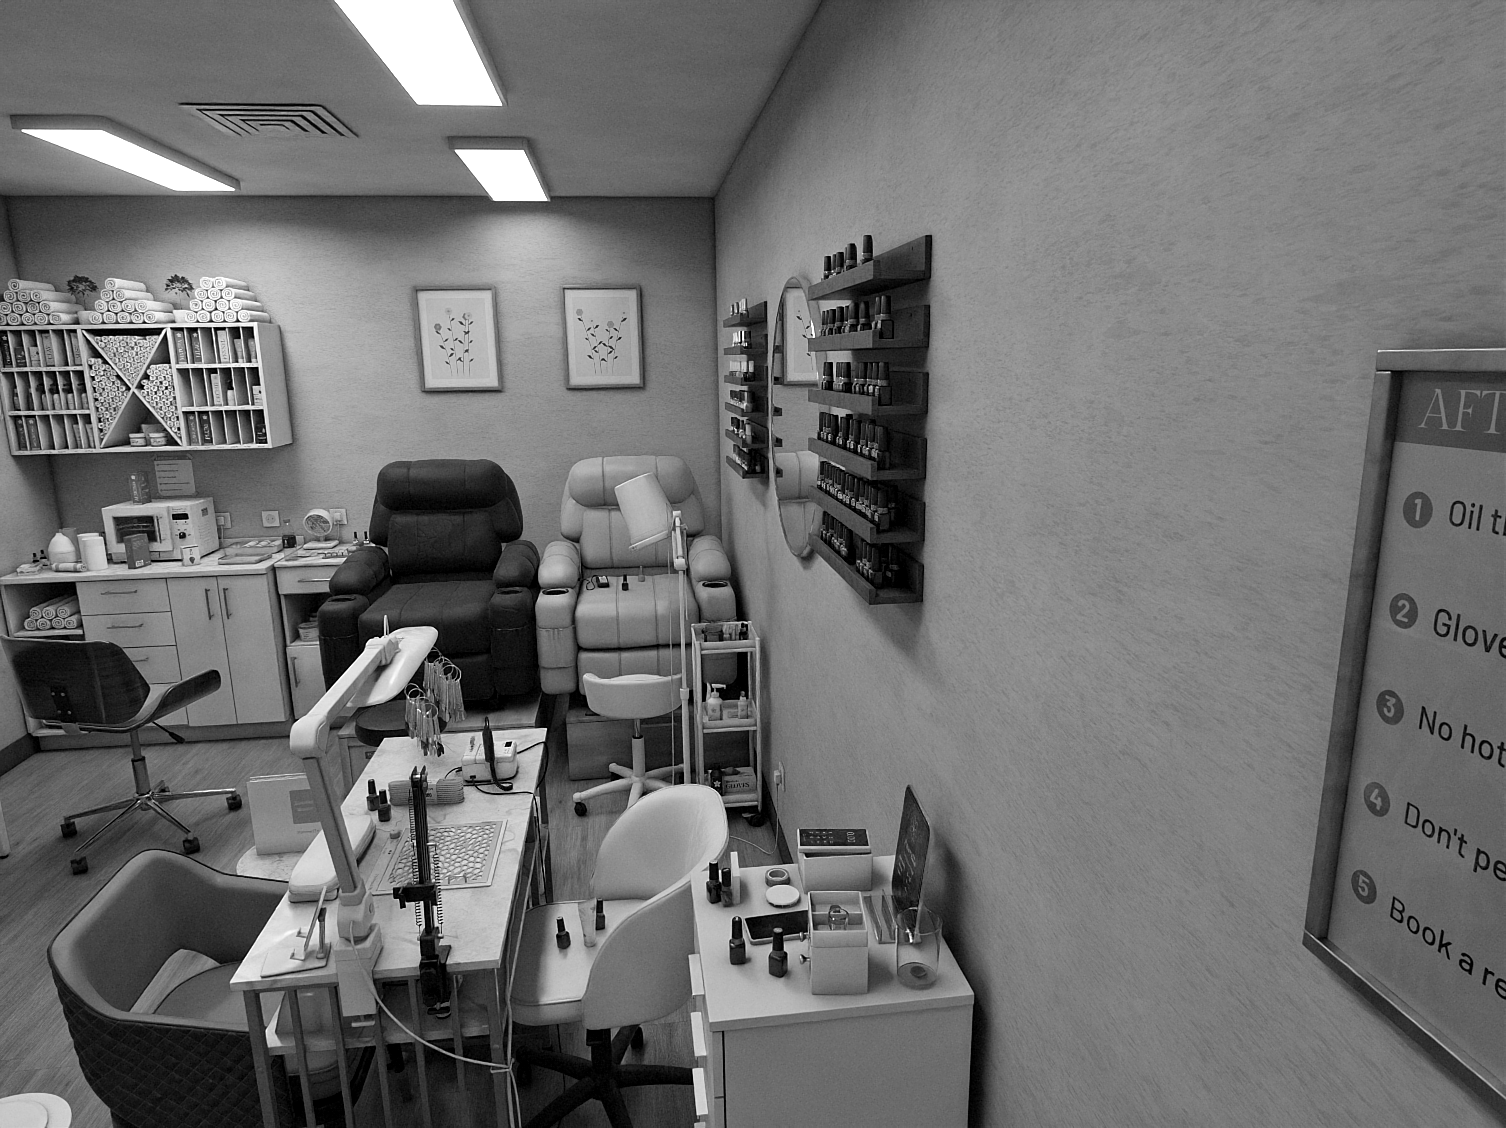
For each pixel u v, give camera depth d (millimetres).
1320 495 700
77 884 3413
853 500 1847
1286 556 740
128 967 1956
